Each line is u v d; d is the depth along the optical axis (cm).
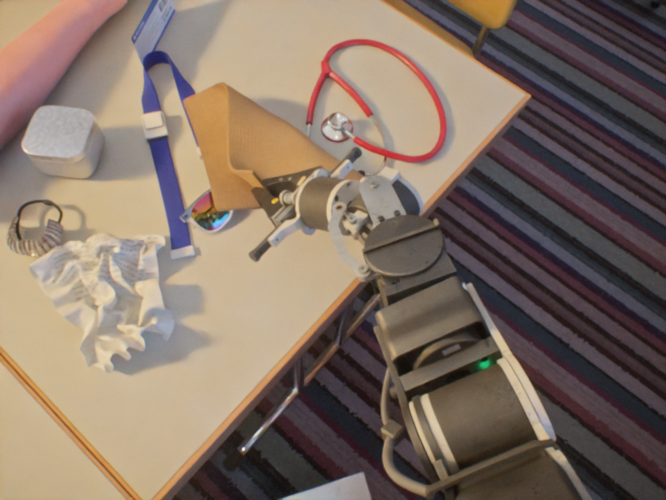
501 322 146.7
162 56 82.3
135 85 81.6
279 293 68.6
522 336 145.3
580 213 162.7
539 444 30.6
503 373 35.9
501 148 171.4
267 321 67.0
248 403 62.8
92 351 64.1
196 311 67.1
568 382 140.6
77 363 63.6
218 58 84.7
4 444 59.5
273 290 68.8
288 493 126.0
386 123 81.0
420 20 128.7
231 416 62.0
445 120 80.7
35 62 74.3
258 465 128.3
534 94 181.7
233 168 66.6
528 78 184.6
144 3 88.9
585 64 188.7
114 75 82.2
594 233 160.0
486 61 186.9
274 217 58.6
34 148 68.8
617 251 157.8
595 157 171.8
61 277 66.2
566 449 133.5
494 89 84.9
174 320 66.3
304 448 130.4
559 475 25.8
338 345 138.4
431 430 35.3
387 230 45.4
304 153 71.7
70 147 69.1
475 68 86.5
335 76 83.0
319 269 70.3
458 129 81.2
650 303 151.3
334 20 89.4
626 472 131.9
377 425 133.6
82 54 83.6
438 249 42.8
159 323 64.0
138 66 83.1
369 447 131.3
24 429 60.3
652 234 160.9
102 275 65.8
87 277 66.1
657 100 183.4
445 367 39.0
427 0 198.2
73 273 67.1
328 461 129.5
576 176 168.4
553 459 30.6
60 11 78.9
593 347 145.0
